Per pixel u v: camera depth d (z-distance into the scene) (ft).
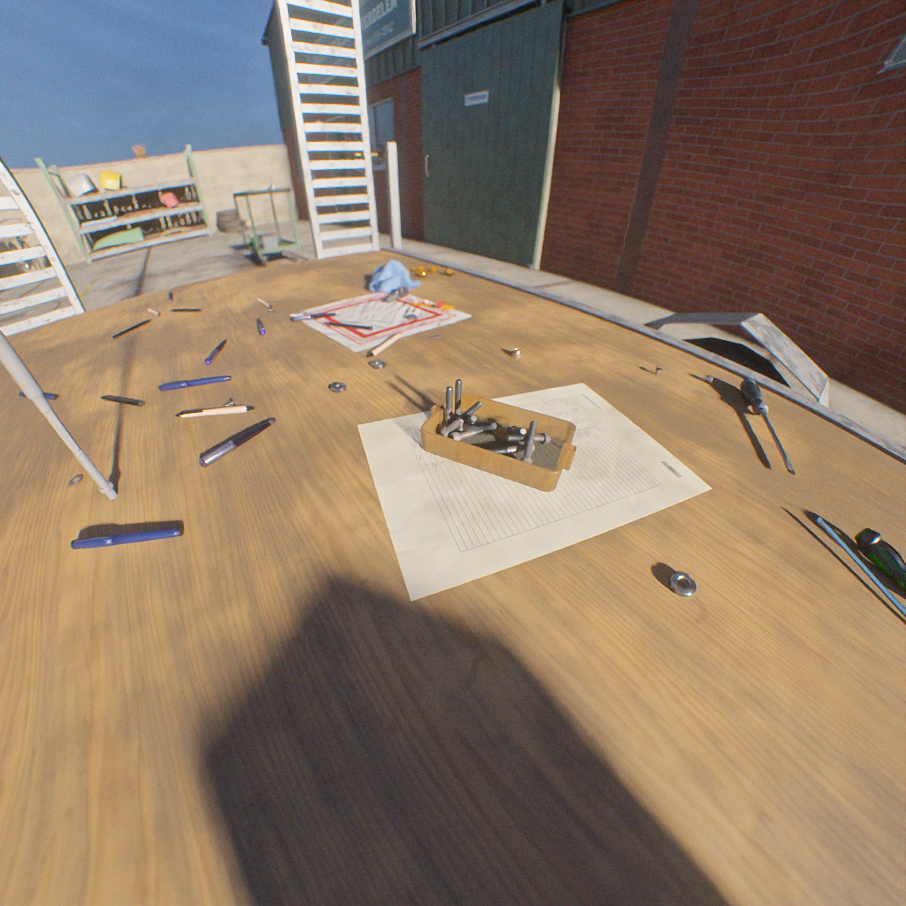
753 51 5.150
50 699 0.723
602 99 7.865
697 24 5.538
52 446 1.542
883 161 4.581
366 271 4.244
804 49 4.709
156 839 0.556
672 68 6.274
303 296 3.400
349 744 0.743
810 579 1.062
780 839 0.562
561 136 9.331
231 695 0.802
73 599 0.945
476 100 10.537
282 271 4.371
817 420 1.902
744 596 1.029
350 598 1.026
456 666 0.889
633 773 0.695
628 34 6.510
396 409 1.804
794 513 1.304
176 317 3.045
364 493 1.353
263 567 1.092
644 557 1.151
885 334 5.513
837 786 0.618
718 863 0.545
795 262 6.392
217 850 0.559
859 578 1.051
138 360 2.315
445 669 0.883
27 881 0.498
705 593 1.043
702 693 0.819
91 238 20.983
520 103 9.432
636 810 0.637
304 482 1.390
